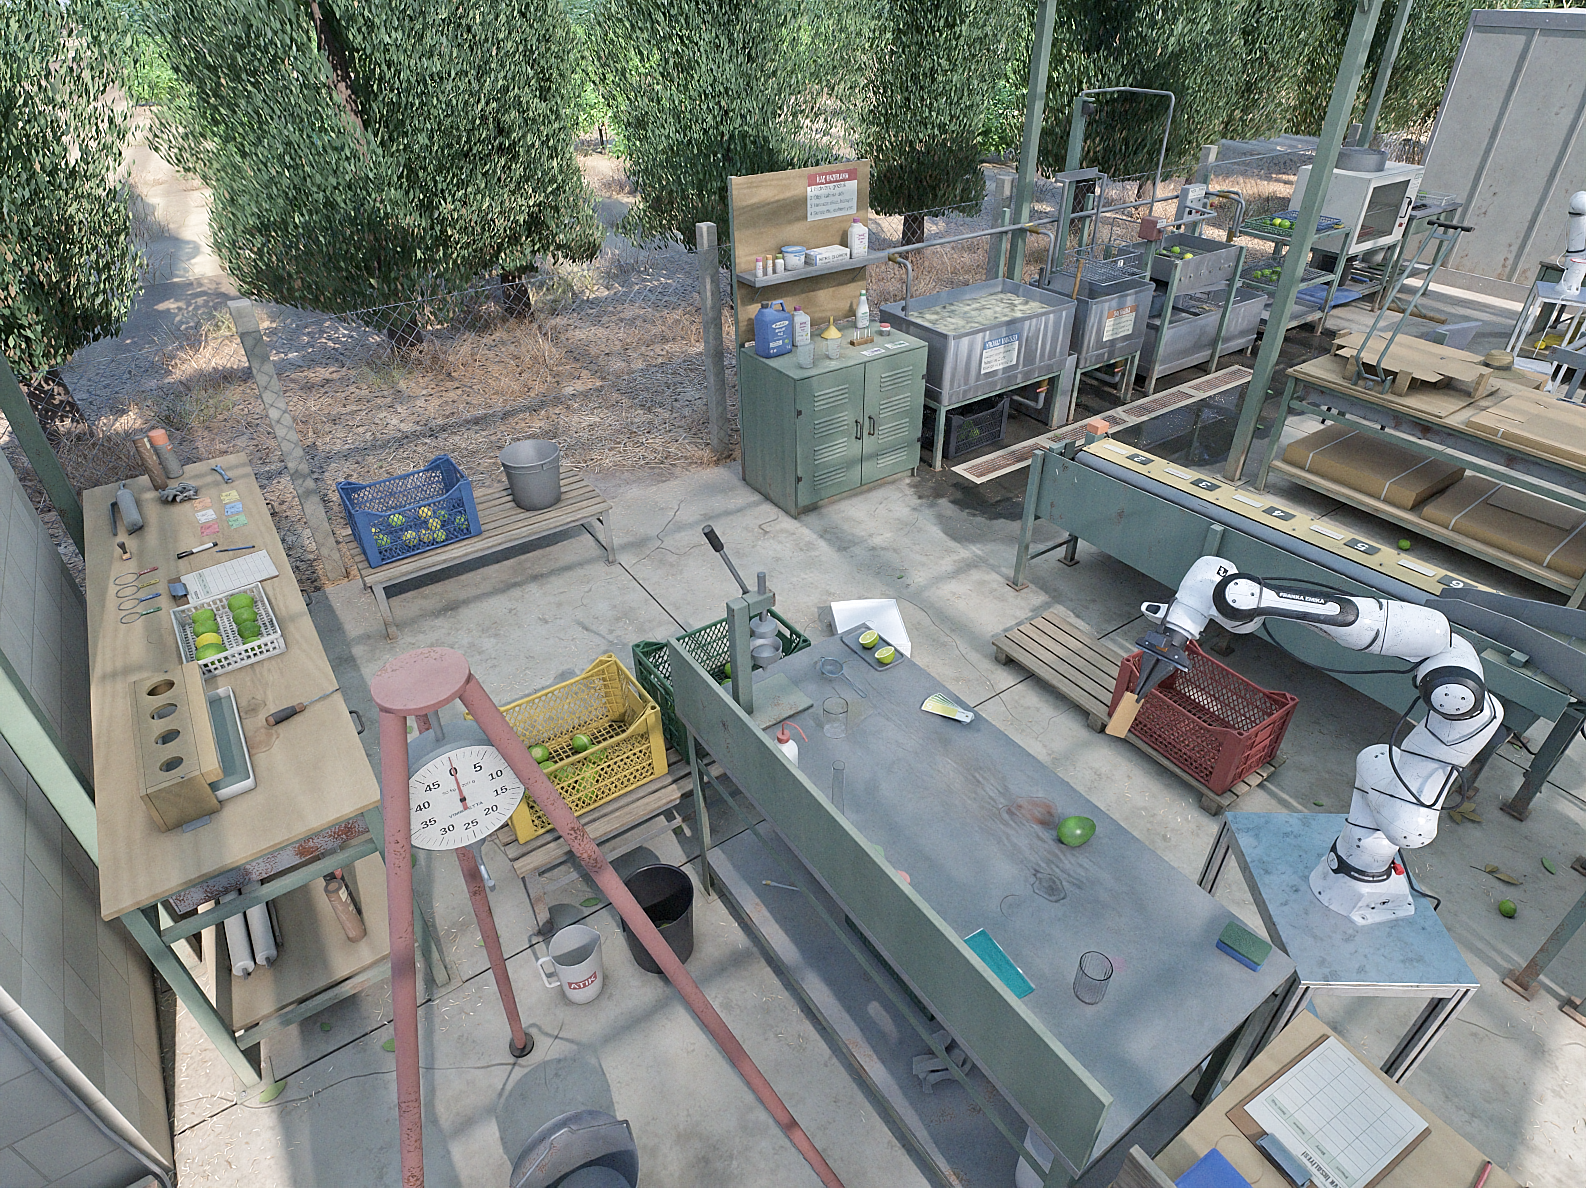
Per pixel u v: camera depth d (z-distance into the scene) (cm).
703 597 448.3
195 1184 229.3
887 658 267.8
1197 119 1023.0
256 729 248.5
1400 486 475.4
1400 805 180.8
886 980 255.5
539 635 423.6
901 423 521.9
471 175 691.4
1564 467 403.9
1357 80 421.5
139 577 312.8
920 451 582.7
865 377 488.6
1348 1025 262.5
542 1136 220.2
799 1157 234.9
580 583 459.6
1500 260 844.8
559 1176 228.7
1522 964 277.6
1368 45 413.4
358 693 390.1
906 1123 223.2
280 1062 256.1
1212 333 674.6
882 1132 239.9
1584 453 397.2
